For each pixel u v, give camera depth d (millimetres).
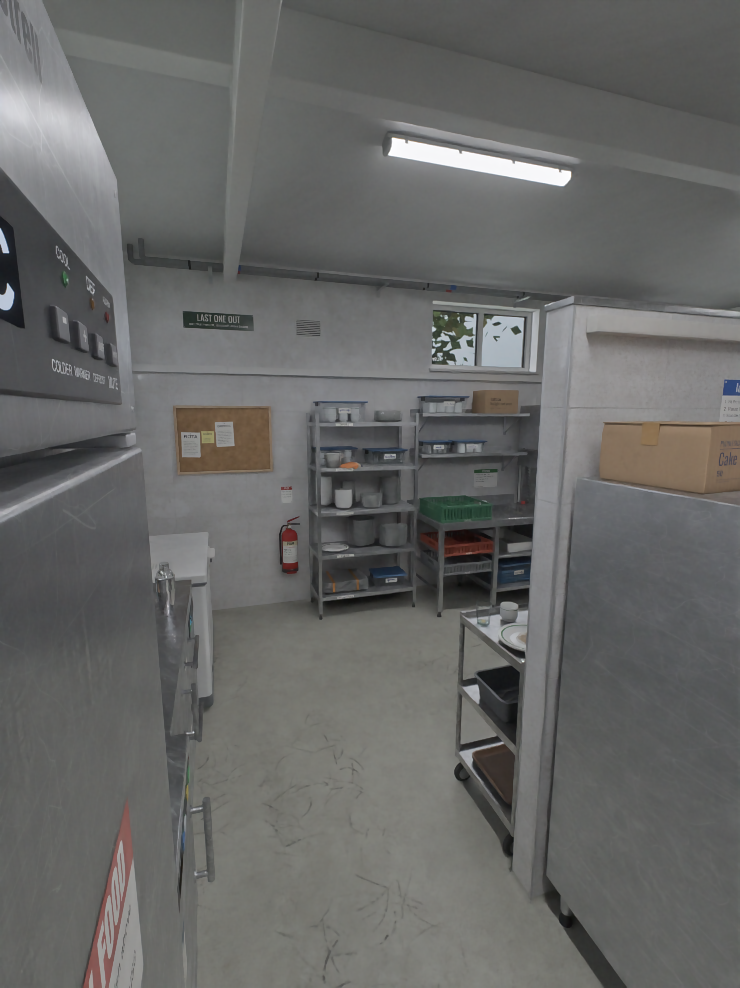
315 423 3899
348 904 1749
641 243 3996
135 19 1782
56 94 280
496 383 4817
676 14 1811
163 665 1752
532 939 1633
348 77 2040
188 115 2450
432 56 2132
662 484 1240
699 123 2625
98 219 373
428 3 1845
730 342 1587
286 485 4325
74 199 307
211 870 1401
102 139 2570
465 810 2165
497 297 4671
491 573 4359
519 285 4649
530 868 1743
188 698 2101
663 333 1454
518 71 2264
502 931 1658
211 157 2747
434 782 2329
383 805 2192
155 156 2714
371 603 4530
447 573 4208
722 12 1782
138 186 2949
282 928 1667
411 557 4751
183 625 2083
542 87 2313
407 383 4524
